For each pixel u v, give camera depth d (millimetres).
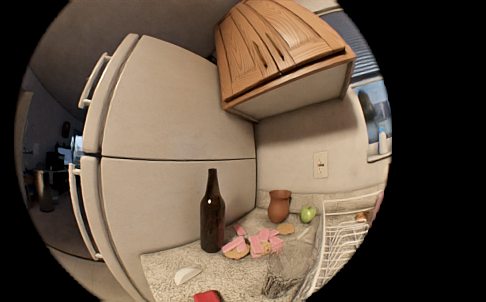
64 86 853
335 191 193
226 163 416
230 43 386
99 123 194
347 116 177
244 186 466
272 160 502
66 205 740
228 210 386
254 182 523
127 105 242
